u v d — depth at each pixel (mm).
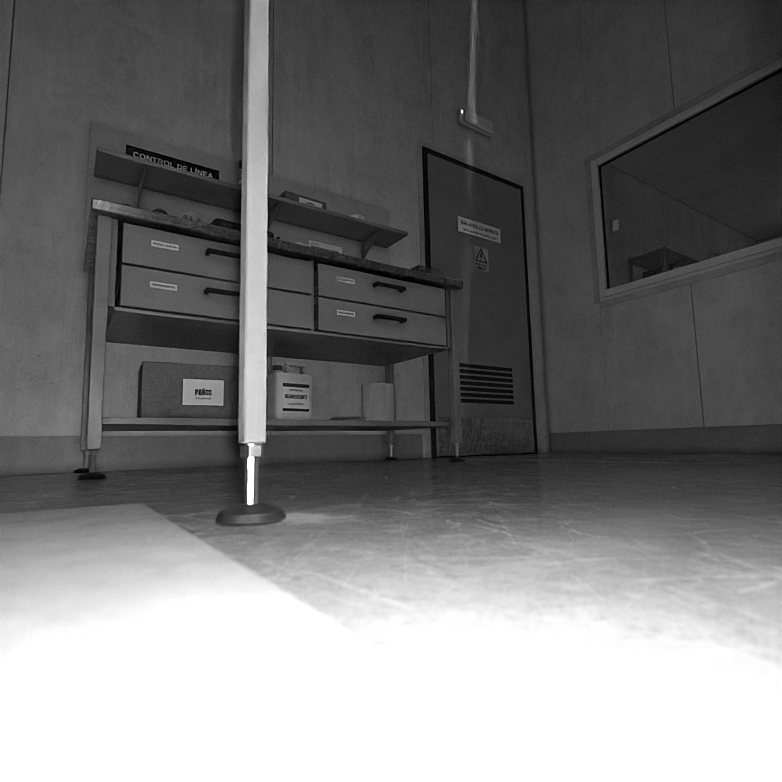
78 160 2175
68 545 284
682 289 2980
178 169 2164
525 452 3564
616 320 3330
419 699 104
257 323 582
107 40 2295
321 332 2041
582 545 396
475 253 3495
